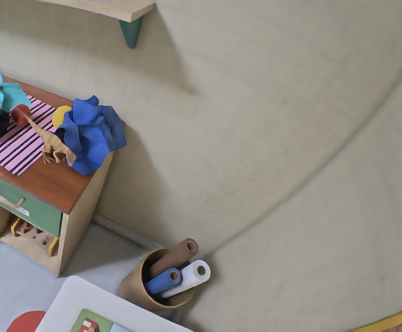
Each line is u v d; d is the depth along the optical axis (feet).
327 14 0.969
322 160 1.772
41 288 4.034
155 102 2.457
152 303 2.905
